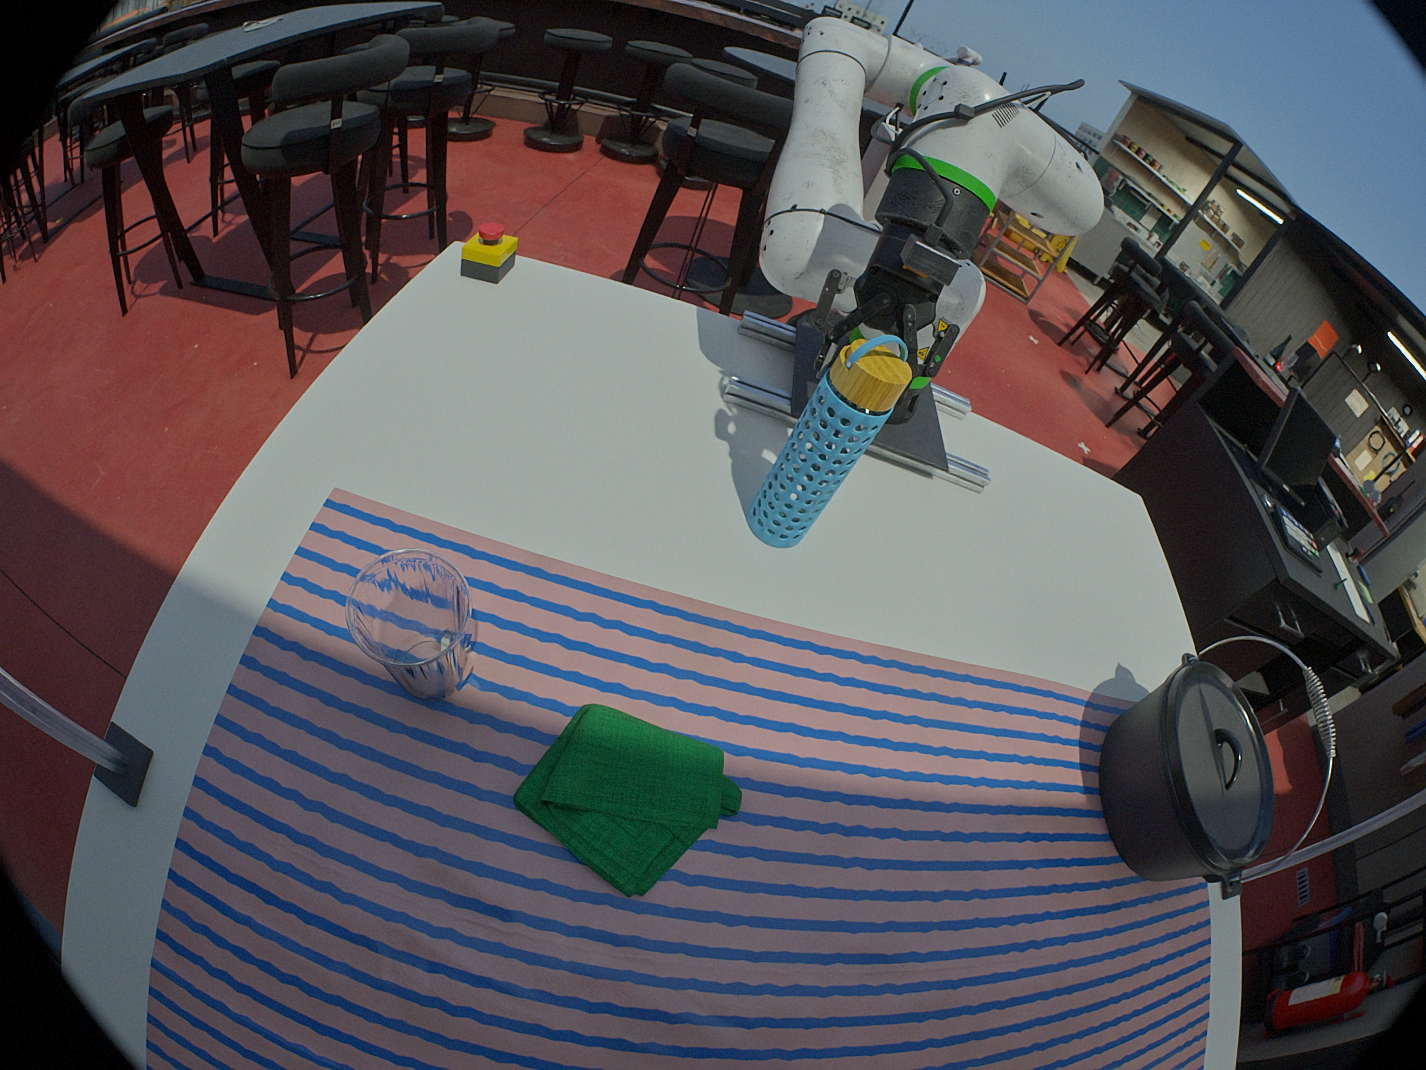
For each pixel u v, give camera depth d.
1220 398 1.161
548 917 0.361
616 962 0.356
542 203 2.448
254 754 0.335
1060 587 0.805
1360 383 2.552
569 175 2.741
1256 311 3.974
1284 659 1.376
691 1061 0.317
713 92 1.218
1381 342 3.364
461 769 0.408
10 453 0.727
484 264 0.758
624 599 0.557
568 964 0.343
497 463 0.600
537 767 0.422
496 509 0.566
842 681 0.583
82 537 0.819
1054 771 0.598
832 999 0.379
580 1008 0.322
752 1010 0.358
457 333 0.697
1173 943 0.480
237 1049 0.170
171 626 0.351
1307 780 1.935
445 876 0.351
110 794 0.235
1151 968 0.452
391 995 0.273
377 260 1.699
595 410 0.695
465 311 0.728
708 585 0.601
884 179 2.197
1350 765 1.823
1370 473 3.545
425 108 1.299
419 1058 0.247
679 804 0.442
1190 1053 0.367
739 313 2.310
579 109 3.100
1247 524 0.971
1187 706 0.564
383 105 1.219
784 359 0.897
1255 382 0.993
